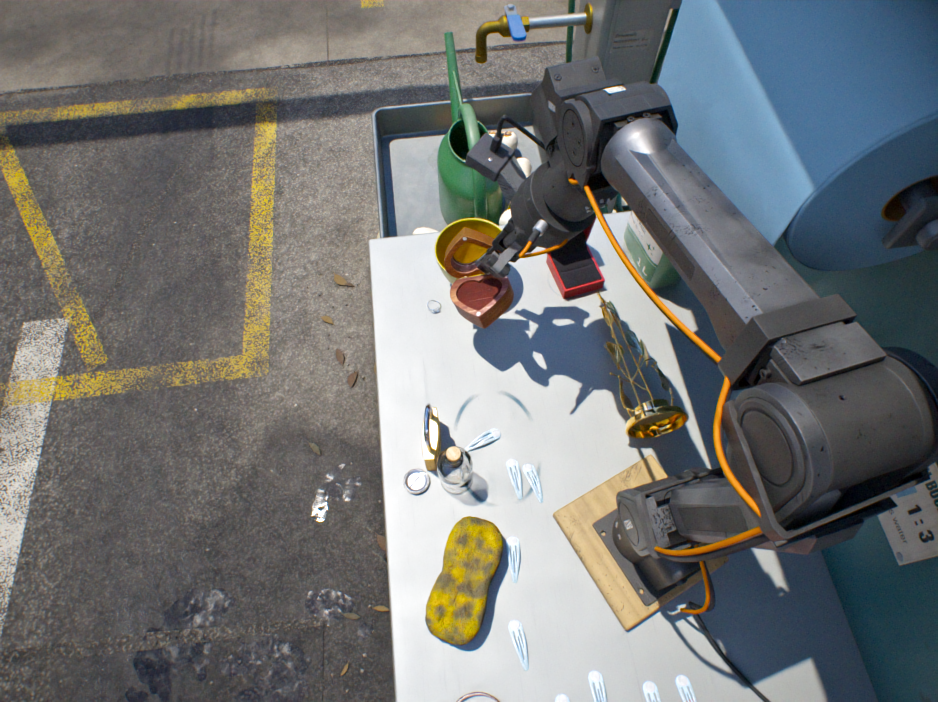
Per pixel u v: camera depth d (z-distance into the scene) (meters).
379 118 1.608
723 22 0.433
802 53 0.370
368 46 2.533
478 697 0.622
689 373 0.793
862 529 0.609
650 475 0.717
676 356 0.804
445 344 0.815
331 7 2.658
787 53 0.378
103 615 1.518
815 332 0.313
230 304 1.945
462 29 2.582
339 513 1.632
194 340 1.884
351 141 2.280
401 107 1.593
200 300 1.953
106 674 1.454
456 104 1.503
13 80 2.447
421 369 0.798
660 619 0.655
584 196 0.531
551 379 0.790
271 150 2.261
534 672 0.633
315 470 1.688
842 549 0.645
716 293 0.349
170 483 1.673
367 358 1.851
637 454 0.742
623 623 0.643
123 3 2.680
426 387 0.786
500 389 0.784
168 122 2.333
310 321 1.913
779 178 0.385
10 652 1.477
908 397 0.289
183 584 1.551
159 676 1.452
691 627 0.652
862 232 0.396
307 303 1.945
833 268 0.432
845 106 0.342
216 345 1.875
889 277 0.532
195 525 1.620
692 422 0.761
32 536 1.609
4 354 1.865
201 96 2.400
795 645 0.643
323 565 1.570
